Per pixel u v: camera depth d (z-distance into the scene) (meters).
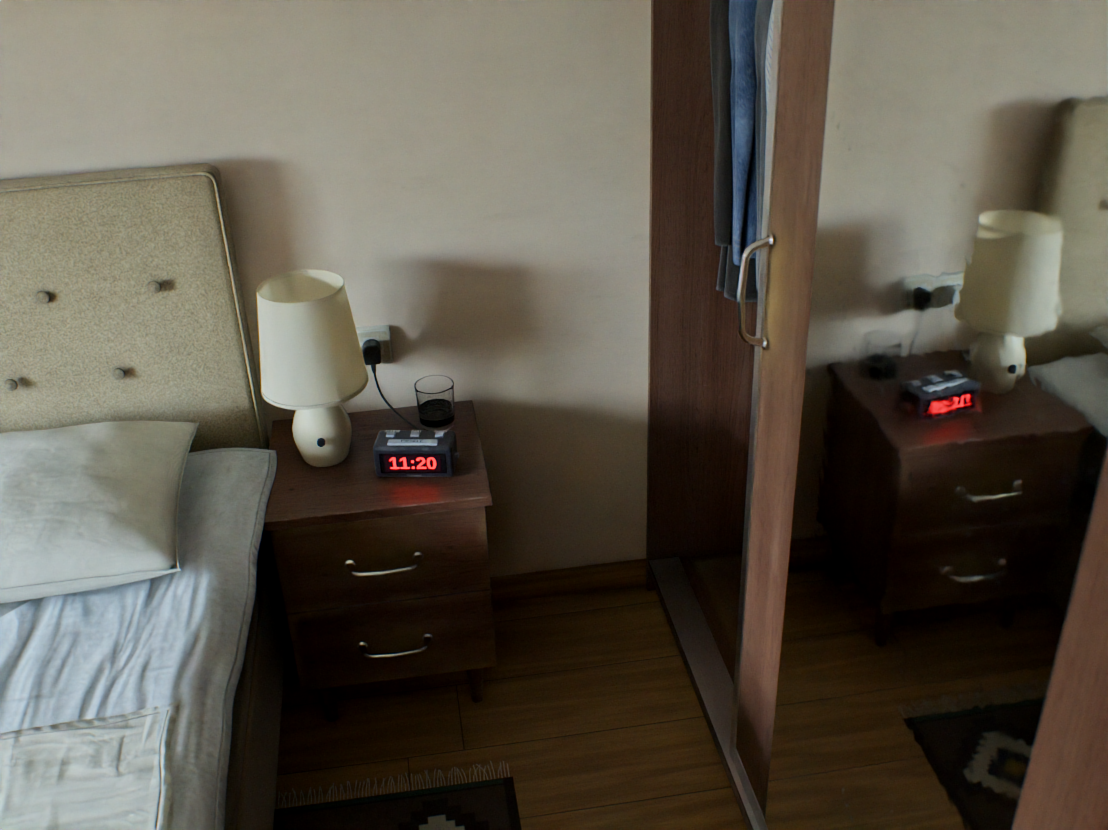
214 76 2.011
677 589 2.546
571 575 2.660
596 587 2.689
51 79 1.969
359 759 2.245
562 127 2.156
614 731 2.290
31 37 1.931
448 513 2.073
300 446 2.140
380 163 2.135
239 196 2.123
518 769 2.209
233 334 2.160
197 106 2.032
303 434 2.121
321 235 2.184
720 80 2.014
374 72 2.052
